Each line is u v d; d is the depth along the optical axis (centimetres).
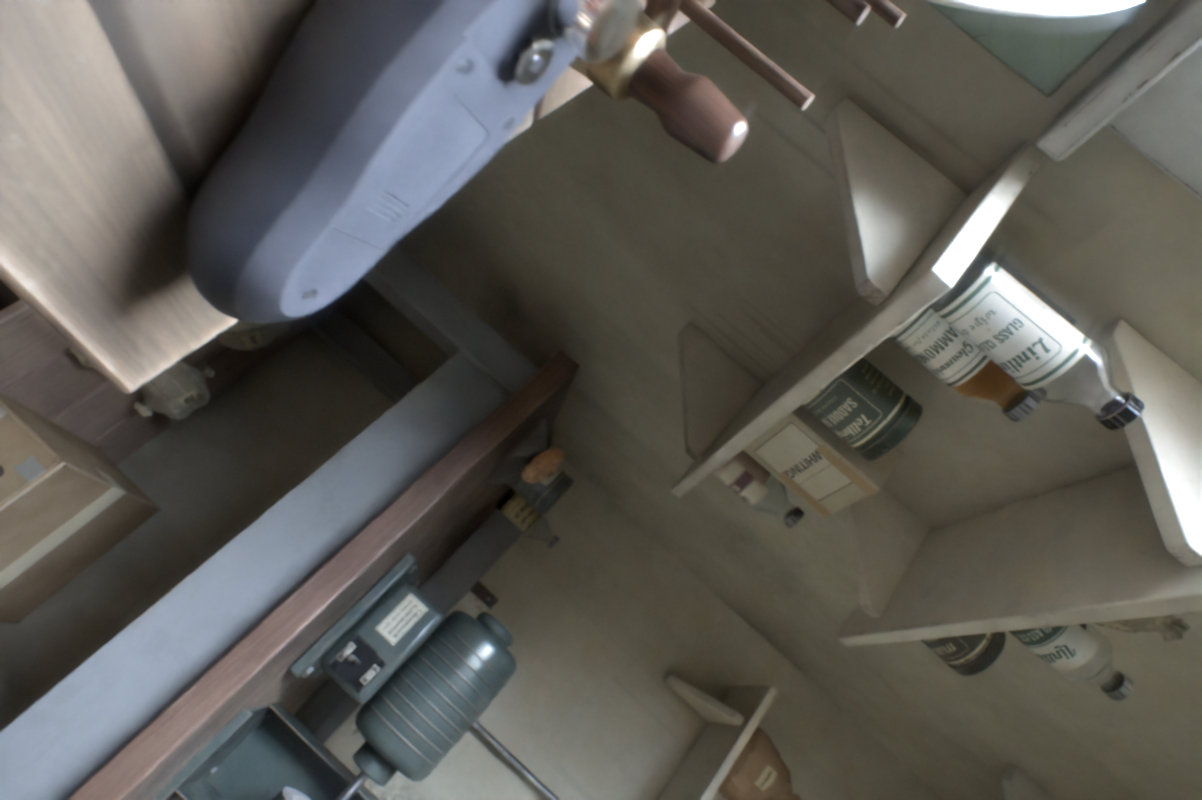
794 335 91.0
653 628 168.4
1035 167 55.4
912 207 60.2
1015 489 84.1
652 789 154.3
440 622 110.8
